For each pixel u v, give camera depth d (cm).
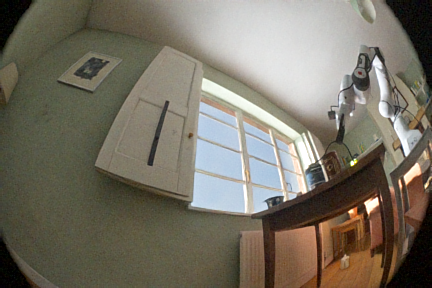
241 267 64.6
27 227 19.9
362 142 214.8
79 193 51.3
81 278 27.6
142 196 69.3
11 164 24.2
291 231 96.2
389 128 134.9
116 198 61.5
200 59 179.0
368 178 30.5
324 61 155.9
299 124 255.4
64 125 59.9
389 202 18.2
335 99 205.8
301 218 52.1
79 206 48.2
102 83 88.6
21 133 35.4
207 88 169.7
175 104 92.5
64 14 52.1
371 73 135.5
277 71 185.3
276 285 63.2
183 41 157.9
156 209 69.5
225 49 166.8
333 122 251.3
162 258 56.4
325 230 135.4
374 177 28.0
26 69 41.8
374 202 66.7
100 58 96.7
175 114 89.4
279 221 61.7
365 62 33.0
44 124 50.4
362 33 87.1
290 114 246.8
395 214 36.7
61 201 43.0
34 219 26.4
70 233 38.2
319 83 188.1
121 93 93.8
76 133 63.3
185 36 152.5
